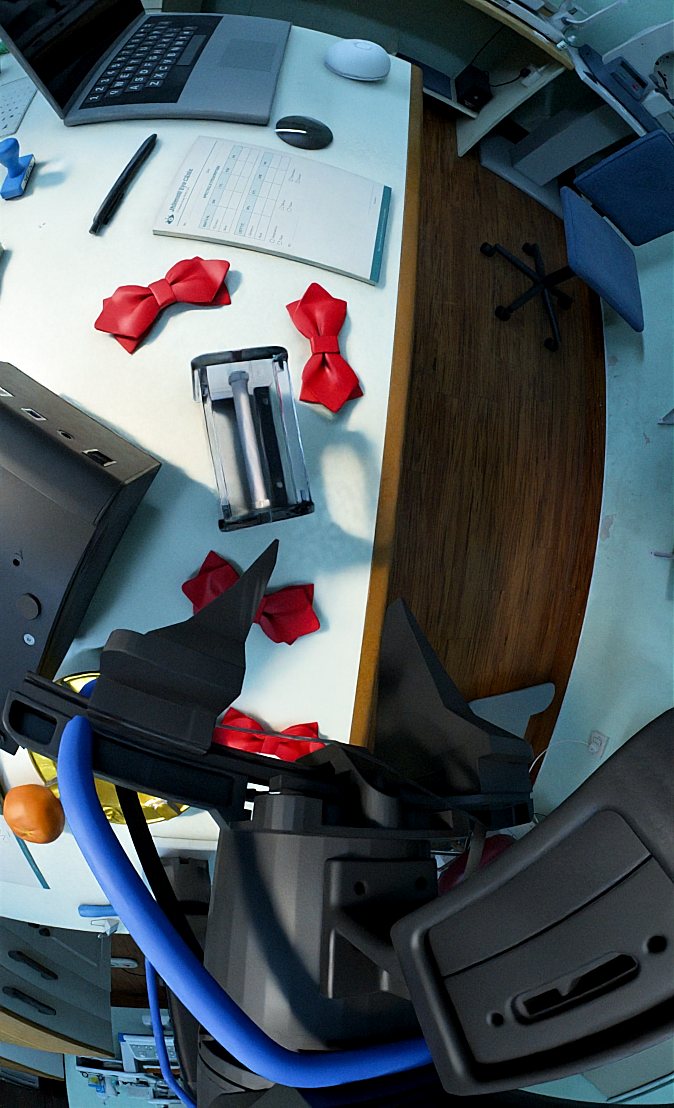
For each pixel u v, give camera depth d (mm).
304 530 312
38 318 202
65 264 200
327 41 204
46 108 124
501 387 1283
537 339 1330
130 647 62
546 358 1360
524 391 1329
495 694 1499
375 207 278
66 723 64
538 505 1430
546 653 1596
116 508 155
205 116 196
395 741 133
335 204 265
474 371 1228
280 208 249
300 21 518
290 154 238
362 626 345
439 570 1282
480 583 1363
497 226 1189
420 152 291
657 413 1150
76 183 179
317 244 267
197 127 203
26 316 197
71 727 63
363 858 61
